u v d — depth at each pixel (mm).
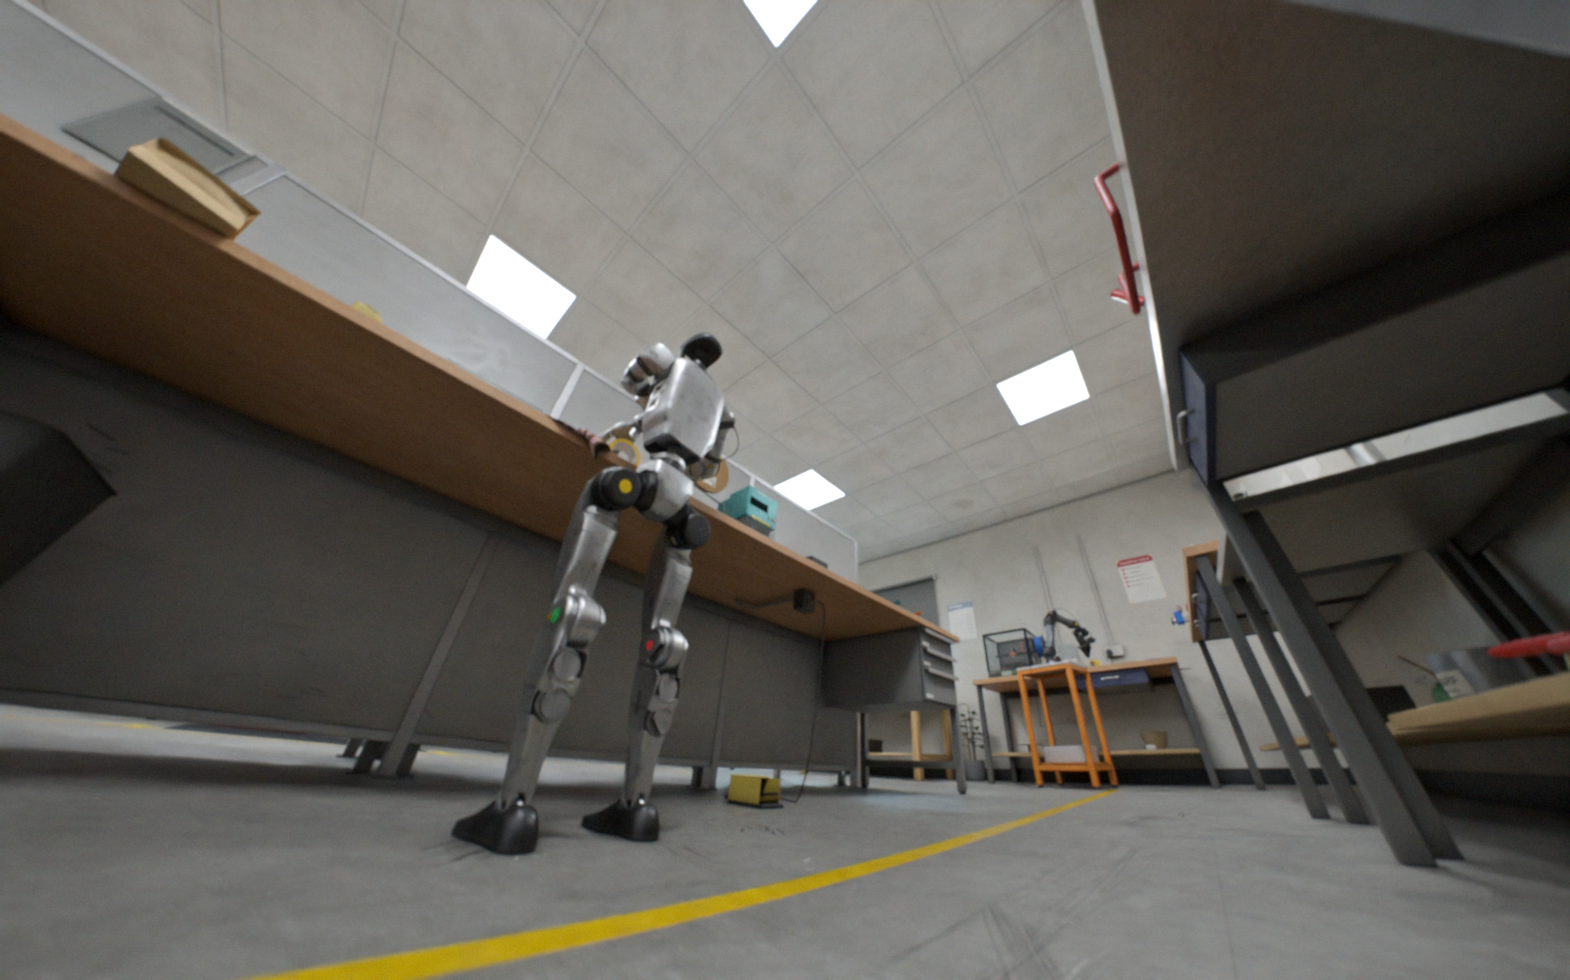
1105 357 2831
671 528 1073
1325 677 728
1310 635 767
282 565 1041
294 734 2065
